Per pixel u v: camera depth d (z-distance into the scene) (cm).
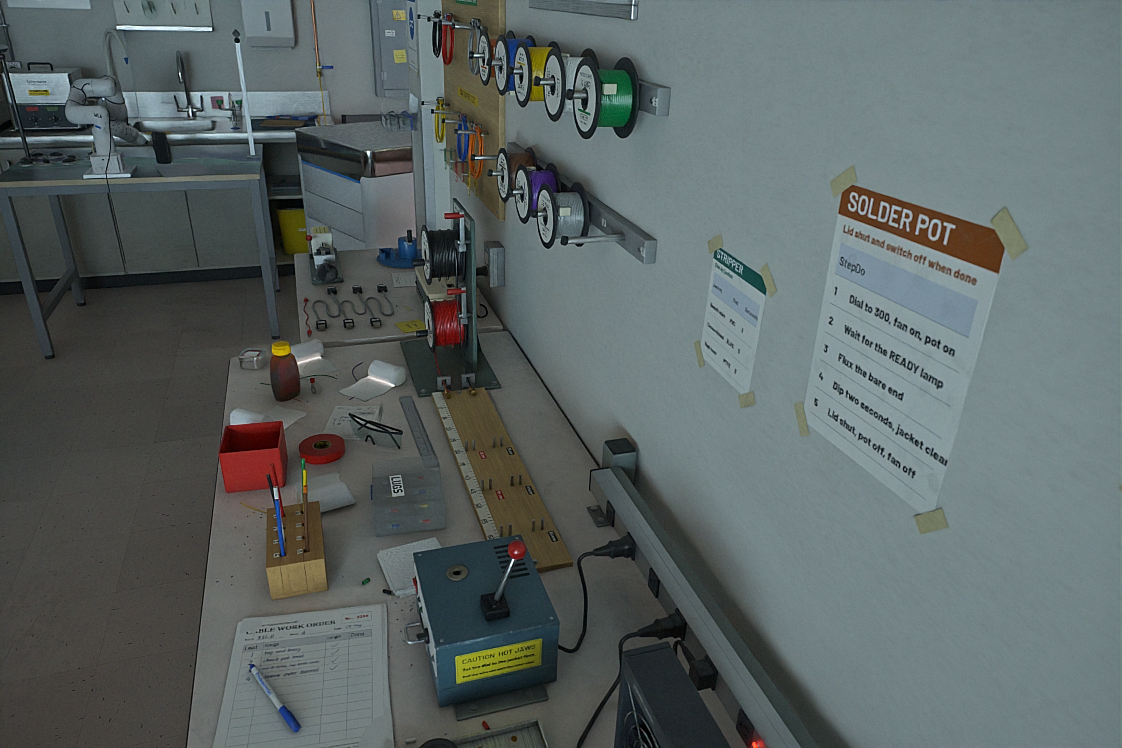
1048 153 59.4
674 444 129.2
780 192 93.0
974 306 67.5
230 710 107.0
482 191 235.0
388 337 222.0
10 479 293.8
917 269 73.3
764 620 107.6
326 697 109.5
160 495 287.9
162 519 275.3
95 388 359.7
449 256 192.9
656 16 118.4
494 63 165.5
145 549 260.7
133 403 348.4
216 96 493.8
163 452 313.7
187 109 486.0
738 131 100.2
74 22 457.1
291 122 480.0
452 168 275.8
